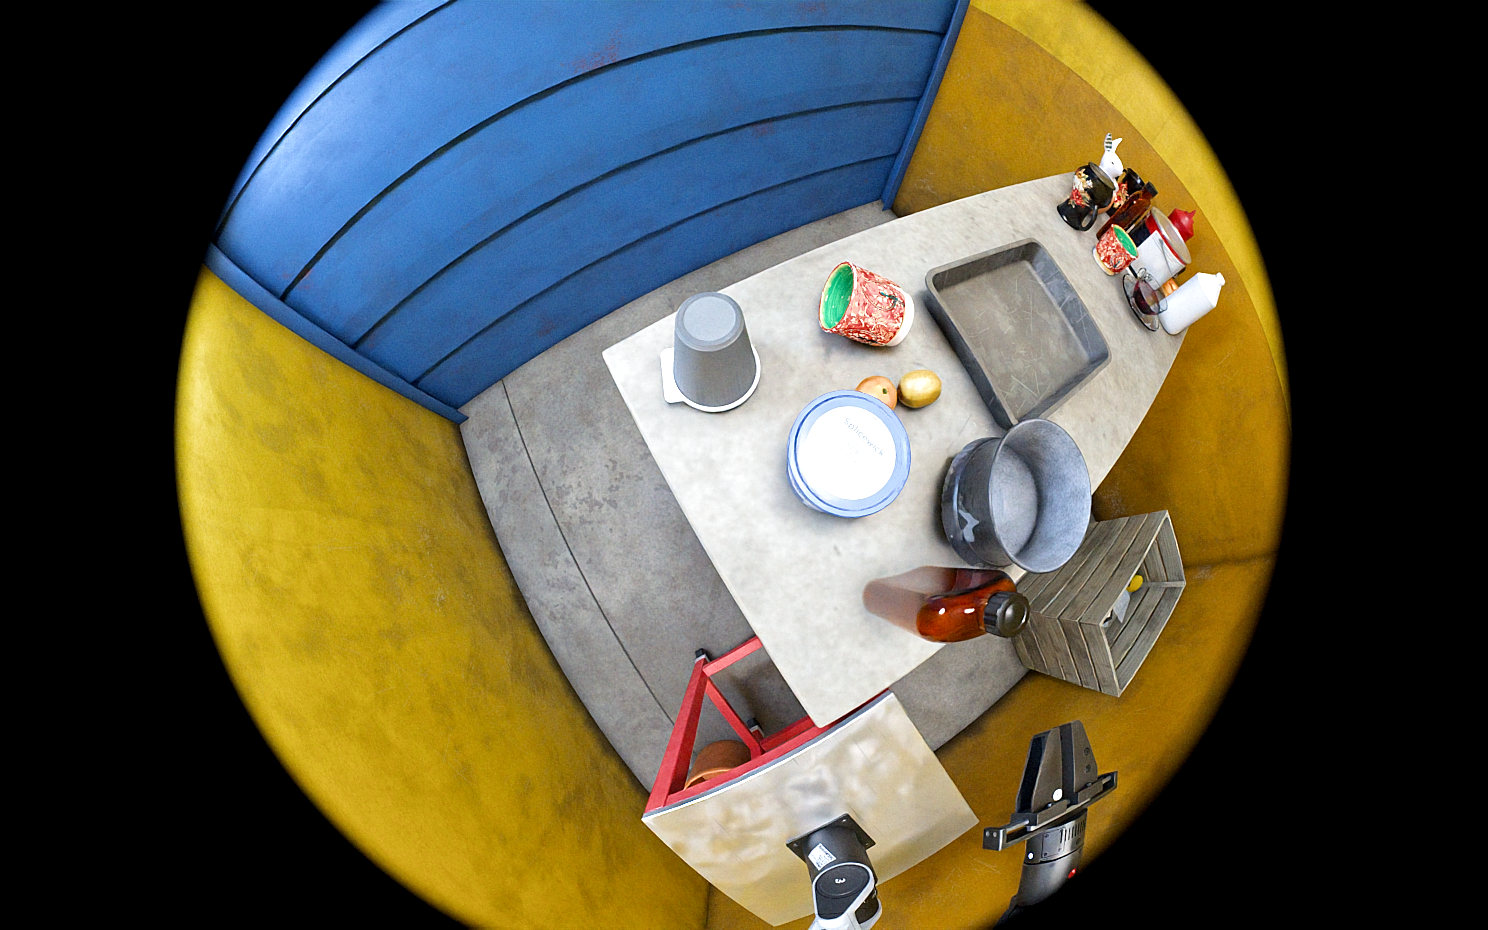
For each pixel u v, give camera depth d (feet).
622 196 3.210
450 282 2.854
